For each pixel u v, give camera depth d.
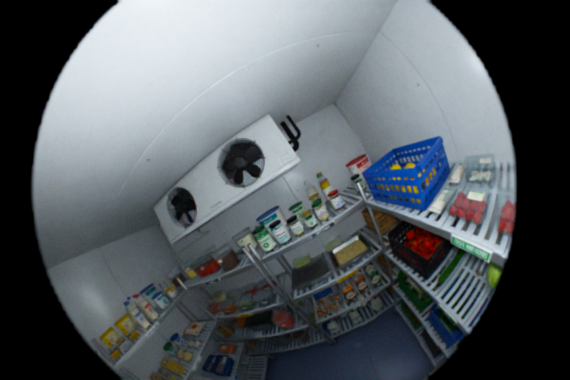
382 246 0.766
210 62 0.277
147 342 0.391
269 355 1.078
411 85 0.376
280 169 0.800
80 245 0.284
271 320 1.104
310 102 0.949
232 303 1.168
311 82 0.666
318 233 0.838
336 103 1.202
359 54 0.490
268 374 0.736
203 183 0.853
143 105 0.249
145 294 0.682
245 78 0.425
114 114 0.183
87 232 0.332
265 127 0.795
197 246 1.469
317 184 1.303
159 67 0.187
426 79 0.263
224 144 0.823
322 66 0.539
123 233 0.838
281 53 0.368
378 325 0.822
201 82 0.331
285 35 0.285
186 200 0.926
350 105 1.026
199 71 0.286
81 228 0.264
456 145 0.277
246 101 0.574
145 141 0.373
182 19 0.104
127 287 0.649
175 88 0.286
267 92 0.587
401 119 0.601
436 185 0.345
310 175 1.303
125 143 0.296
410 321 0.494
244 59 0.331
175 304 0.734
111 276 0.547
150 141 0.395
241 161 0.805
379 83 0.581
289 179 1.322
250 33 0.237
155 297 0.648
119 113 0.197
